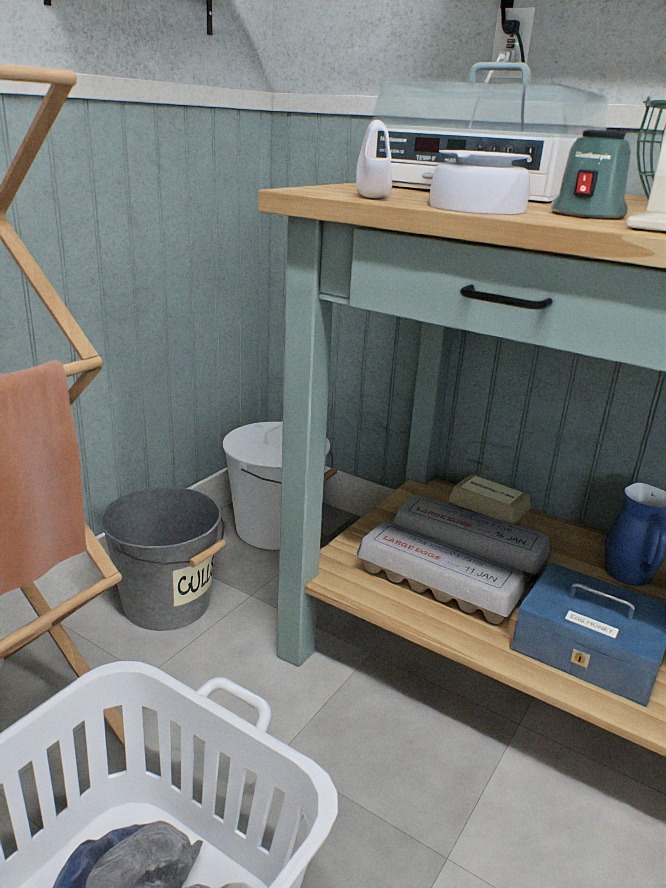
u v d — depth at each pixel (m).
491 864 1.000
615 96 1.230
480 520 1.365
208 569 1.412
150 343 1.500
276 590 1.555
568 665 1.083
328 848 1.009
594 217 0.858
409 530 1.319
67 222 1.250
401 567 1.243
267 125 1.622
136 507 1.486
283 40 1.545
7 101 1.101
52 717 0.927
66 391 0.841
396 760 1.155
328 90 1.525
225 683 0.960
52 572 1.428
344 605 1.227
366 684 1.308
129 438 1.524
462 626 1.181
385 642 1.417
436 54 1.375
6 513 0.805
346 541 1.402
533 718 1.253
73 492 0.884
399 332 1.625
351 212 0.922
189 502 1.507
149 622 1.401
